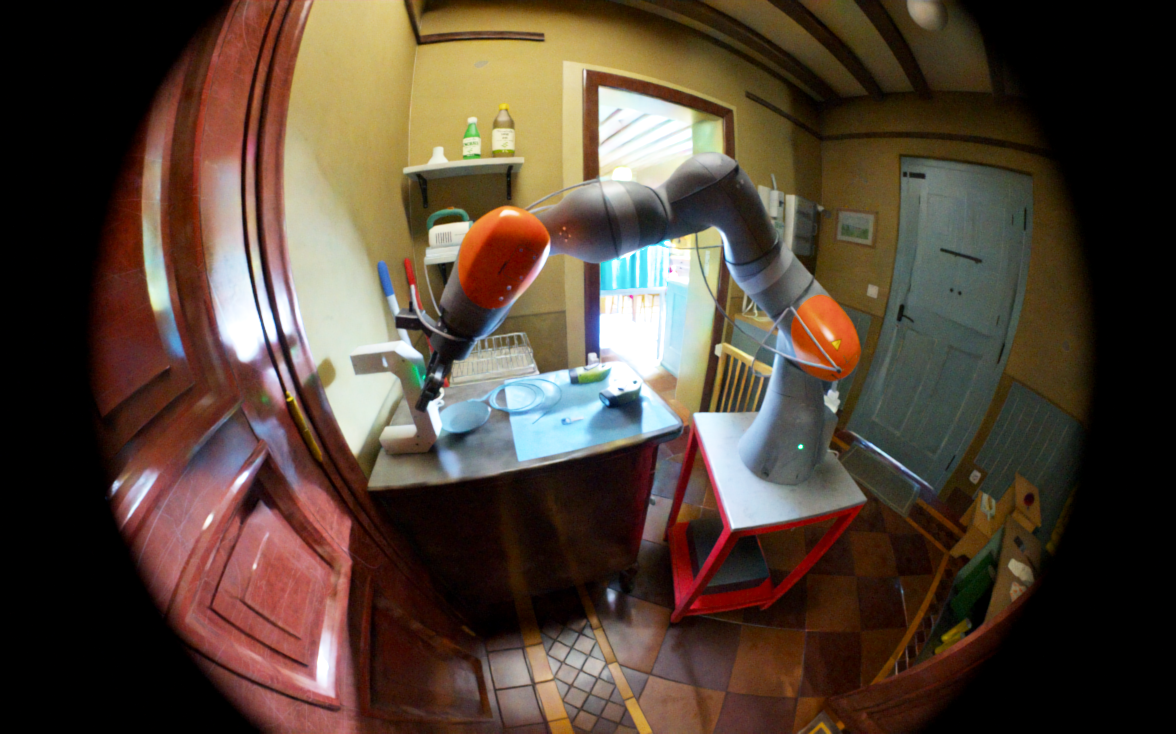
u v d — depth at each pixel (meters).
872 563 0.761
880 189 1.172
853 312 1.606
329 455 0.321
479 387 0.740
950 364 0.929
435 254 0.919
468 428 0.569
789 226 1.565
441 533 0.510
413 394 0.449
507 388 0.736
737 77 1.112
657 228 0.459
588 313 1.344
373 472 0.424
